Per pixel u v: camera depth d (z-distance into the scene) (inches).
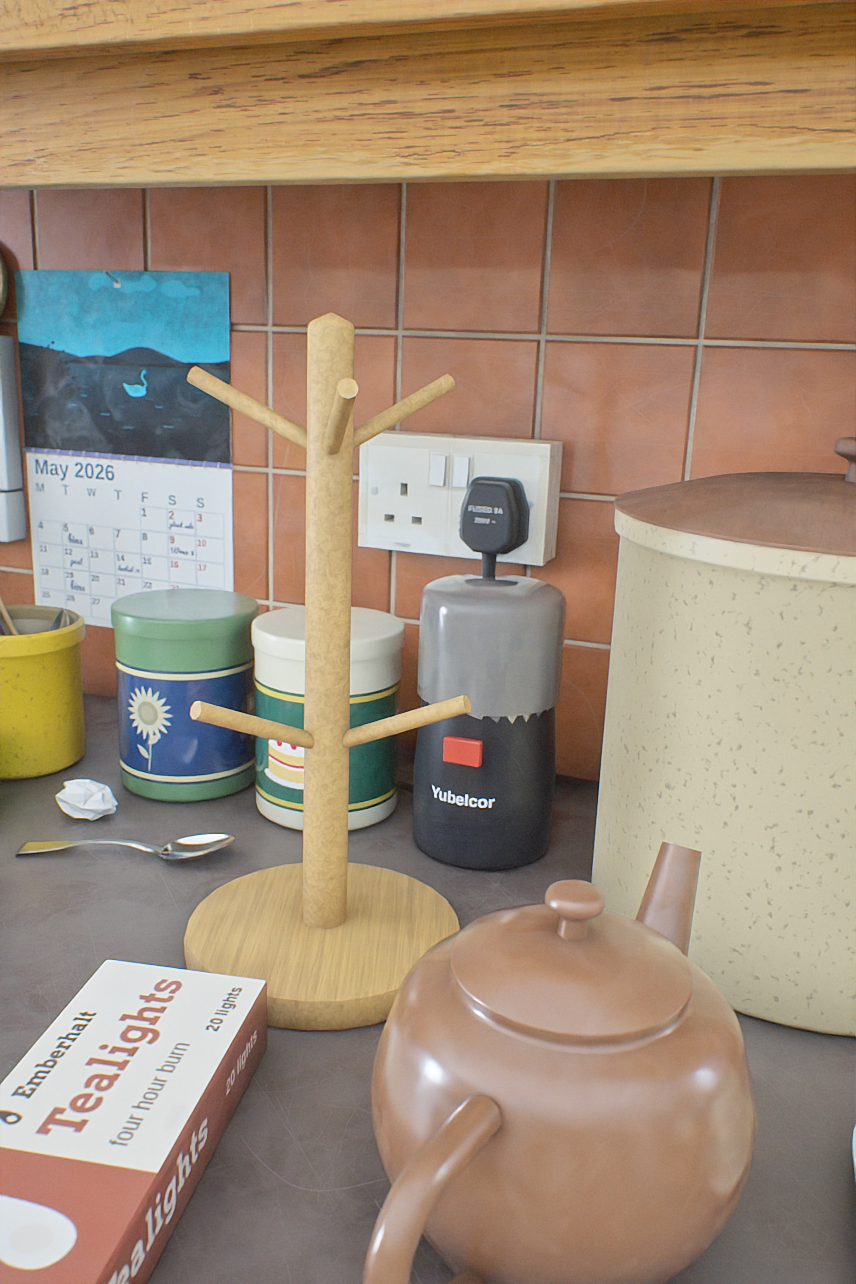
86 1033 18.14
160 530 36.91
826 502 20.46
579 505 31.45
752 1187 17.26
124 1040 17.99
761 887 20.78
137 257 34.79
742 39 17.04
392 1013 15.39
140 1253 14.72
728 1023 14.73
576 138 18.29
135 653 29.67
